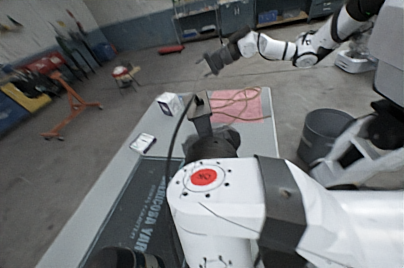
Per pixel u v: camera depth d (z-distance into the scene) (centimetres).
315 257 9.0
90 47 565.2
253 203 9.3
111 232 49.8
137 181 61.5
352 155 62.6
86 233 51.7
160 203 53.1
